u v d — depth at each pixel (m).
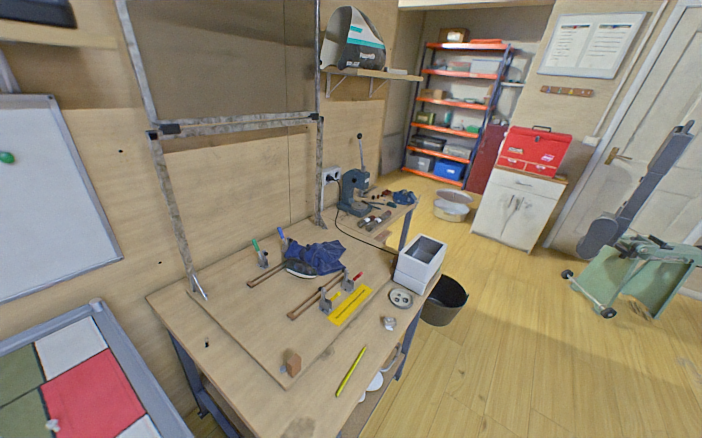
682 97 1.879
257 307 0.794
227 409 1.020
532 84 2.339
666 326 1.901
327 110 1.195
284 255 0.984
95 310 0.681
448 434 1.197
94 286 0.707
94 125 0.596
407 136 4.223
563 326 1.817
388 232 1.762
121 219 0.702
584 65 2.094
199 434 1.118
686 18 1.753
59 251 0.617
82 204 0.620
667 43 1.834
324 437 0.540
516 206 2.470
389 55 1.435
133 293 0.795
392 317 0.828
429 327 1.711
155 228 0.779
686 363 1.640
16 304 0.597
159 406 0.513
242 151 0.921
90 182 0.615
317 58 0.905
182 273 0.902
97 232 0.662
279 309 0.795
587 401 1.382
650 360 1.637
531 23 3.195
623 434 1.259
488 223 2.679
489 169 3.676
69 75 0.540
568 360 1.586
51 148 0.549
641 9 1.847
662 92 1.929
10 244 0.550
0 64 0.433
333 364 0.678
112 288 0.744
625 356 1.646
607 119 2.138
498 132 3.455
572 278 2.154
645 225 2.229
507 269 2.338
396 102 4.089
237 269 0.933
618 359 1.623
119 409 0.502
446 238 2.717
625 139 2.118
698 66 1.793
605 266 1.938
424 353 1.544
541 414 1.306
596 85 2.107
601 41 1.996
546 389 1.419
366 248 1.116
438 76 4.012
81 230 0.635
